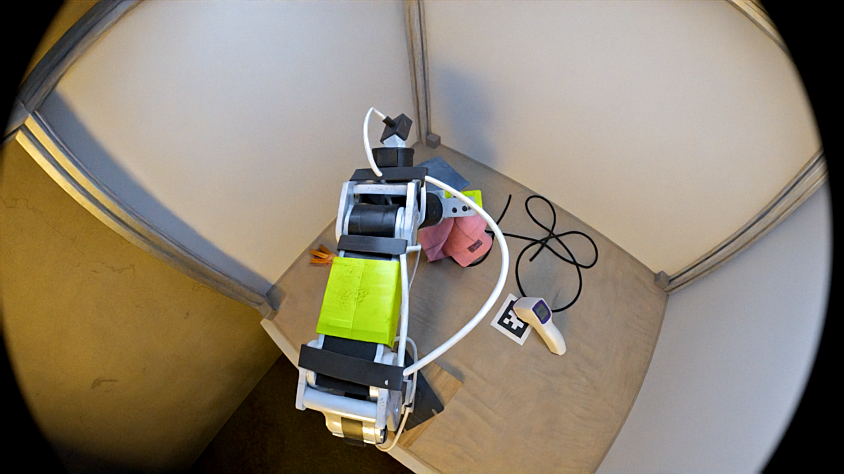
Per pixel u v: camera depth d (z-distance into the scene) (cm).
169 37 18.2
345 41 44.3
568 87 43.9
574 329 55.5
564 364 51.9
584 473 36.7
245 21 26.4
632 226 56.0
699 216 36.5
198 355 78.1
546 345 54.8
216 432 106.5
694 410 21.8
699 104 23.2
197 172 35.4
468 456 44.4
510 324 58.5
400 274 24.9
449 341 18.5
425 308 62.6
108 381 37.6
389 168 29.4
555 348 50.3
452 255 63.6
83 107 11.5
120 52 12.7
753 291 19.2
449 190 25.5
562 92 45.9
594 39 31.6
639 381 45.2
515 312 57.8
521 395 50.0
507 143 69.2
